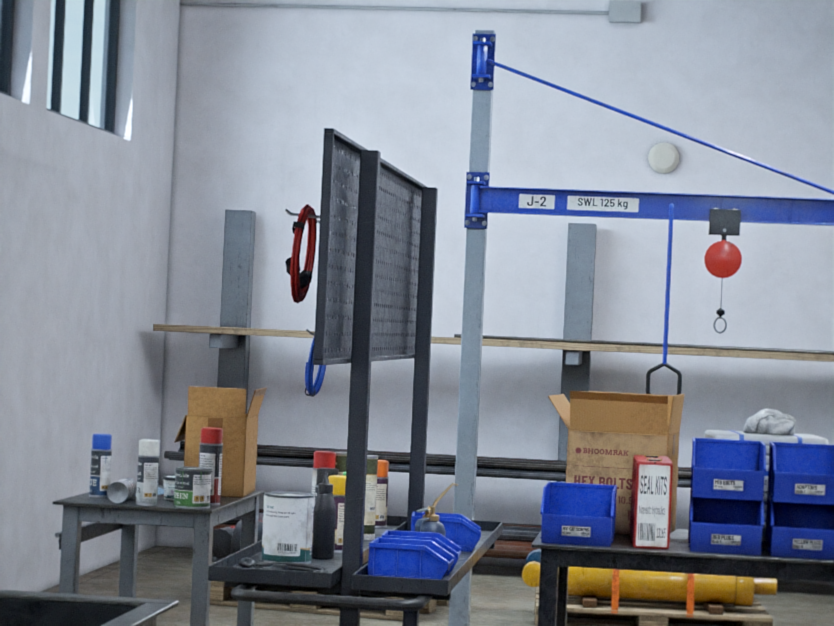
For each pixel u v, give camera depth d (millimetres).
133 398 12991
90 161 11815
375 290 5350
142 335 13143
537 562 10668
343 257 4813
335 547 5406
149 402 13395
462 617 9449
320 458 5792
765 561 5615
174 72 13667
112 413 12517
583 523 5672
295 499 5103
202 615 6261
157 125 13286
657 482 5674
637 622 10765
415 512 5705
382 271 5462
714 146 9256
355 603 4610
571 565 5680
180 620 10389
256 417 6978
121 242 12550
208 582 6275
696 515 5943
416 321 6042
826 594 12690
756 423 6064
